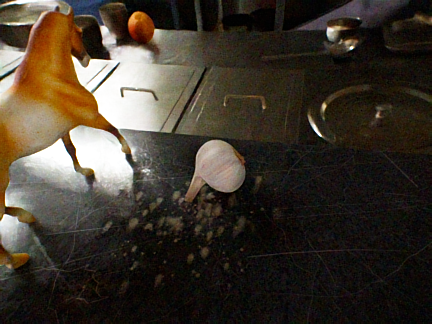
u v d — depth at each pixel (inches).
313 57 32.32
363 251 10.15
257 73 30.53
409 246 10.21
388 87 26.93
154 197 12.48
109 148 15.03
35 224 12.05
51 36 10.51
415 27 32.24
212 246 10.63
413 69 28.58
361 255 10.06
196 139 15.02
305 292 9.34
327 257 10.06
